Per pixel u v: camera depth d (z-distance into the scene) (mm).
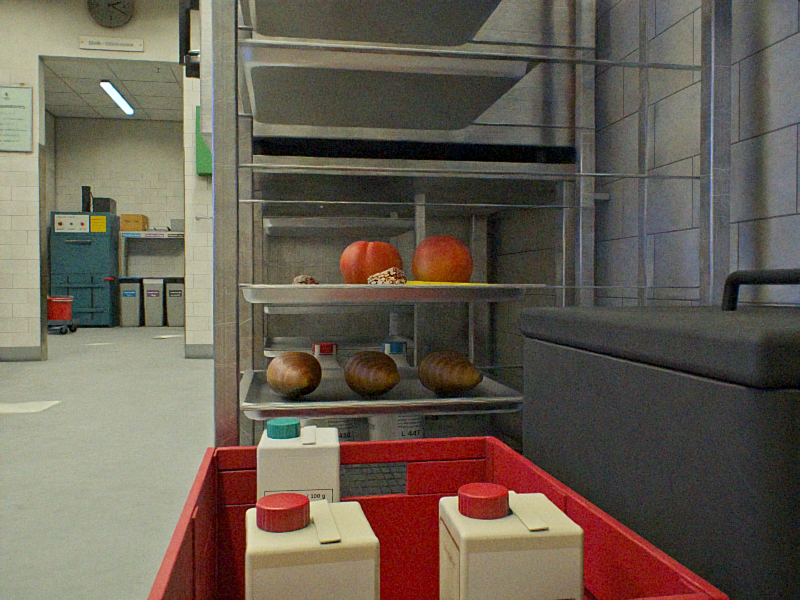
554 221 1457
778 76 795
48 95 7959
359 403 761
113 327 8587
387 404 766
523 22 1232
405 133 1201
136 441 2318
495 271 1865
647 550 399
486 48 1222
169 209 9199
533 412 658
